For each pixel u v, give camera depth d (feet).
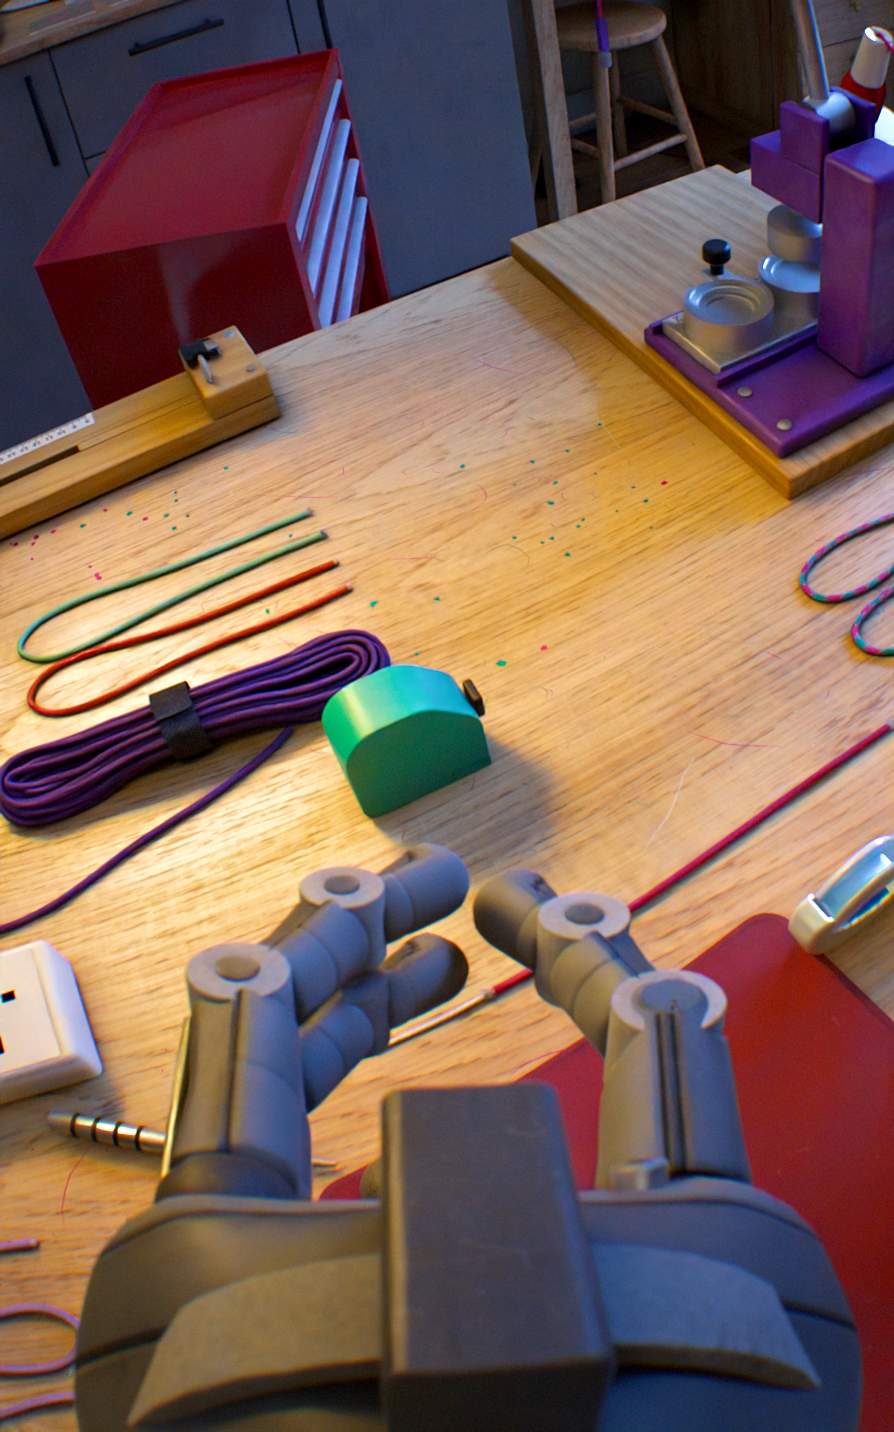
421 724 1.420
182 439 2.238
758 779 1.436
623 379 2.250
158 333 3.864
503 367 2.355
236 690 1.623
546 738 1.570
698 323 2.050
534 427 2.173
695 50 8.775
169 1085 1.168
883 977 1.135
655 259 2.503
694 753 1.497
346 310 4.587
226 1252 0.218
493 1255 0.165
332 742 1.445
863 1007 1.101
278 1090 0.333
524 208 7.072
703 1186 0.254
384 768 1.440
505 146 6.758
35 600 1.987
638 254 2.533
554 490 2.014
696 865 1.334
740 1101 1.038
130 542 2.086
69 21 5.272
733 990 1.169
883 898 1.174
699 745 1.506
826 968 1.161
